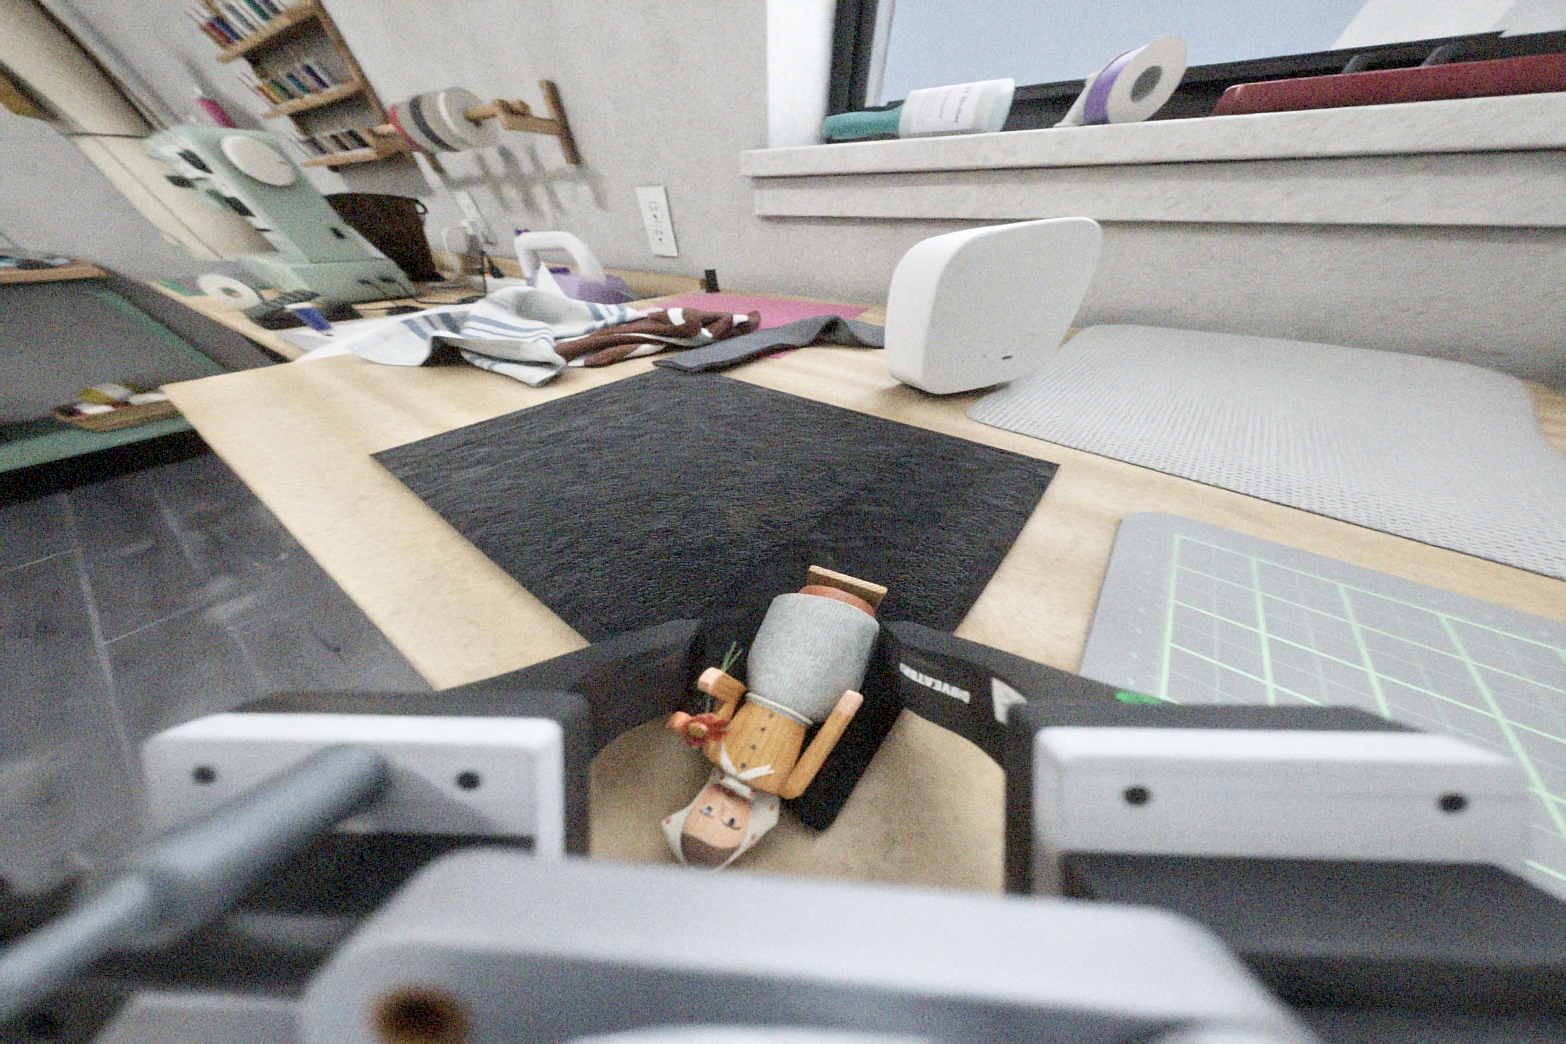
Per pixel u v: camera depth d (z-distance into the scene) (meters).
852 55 0.493
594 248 0.796
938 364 0.254
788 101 0.488
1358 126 0.278
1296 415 0.260
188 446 1.592
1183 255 0.384
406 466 0.203
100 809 0.635
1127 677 0.113
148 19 1.029
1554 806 0.089
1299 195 0.320
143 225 1.452
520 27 0.553
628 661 0.082
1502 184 0.274
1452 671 0.115
